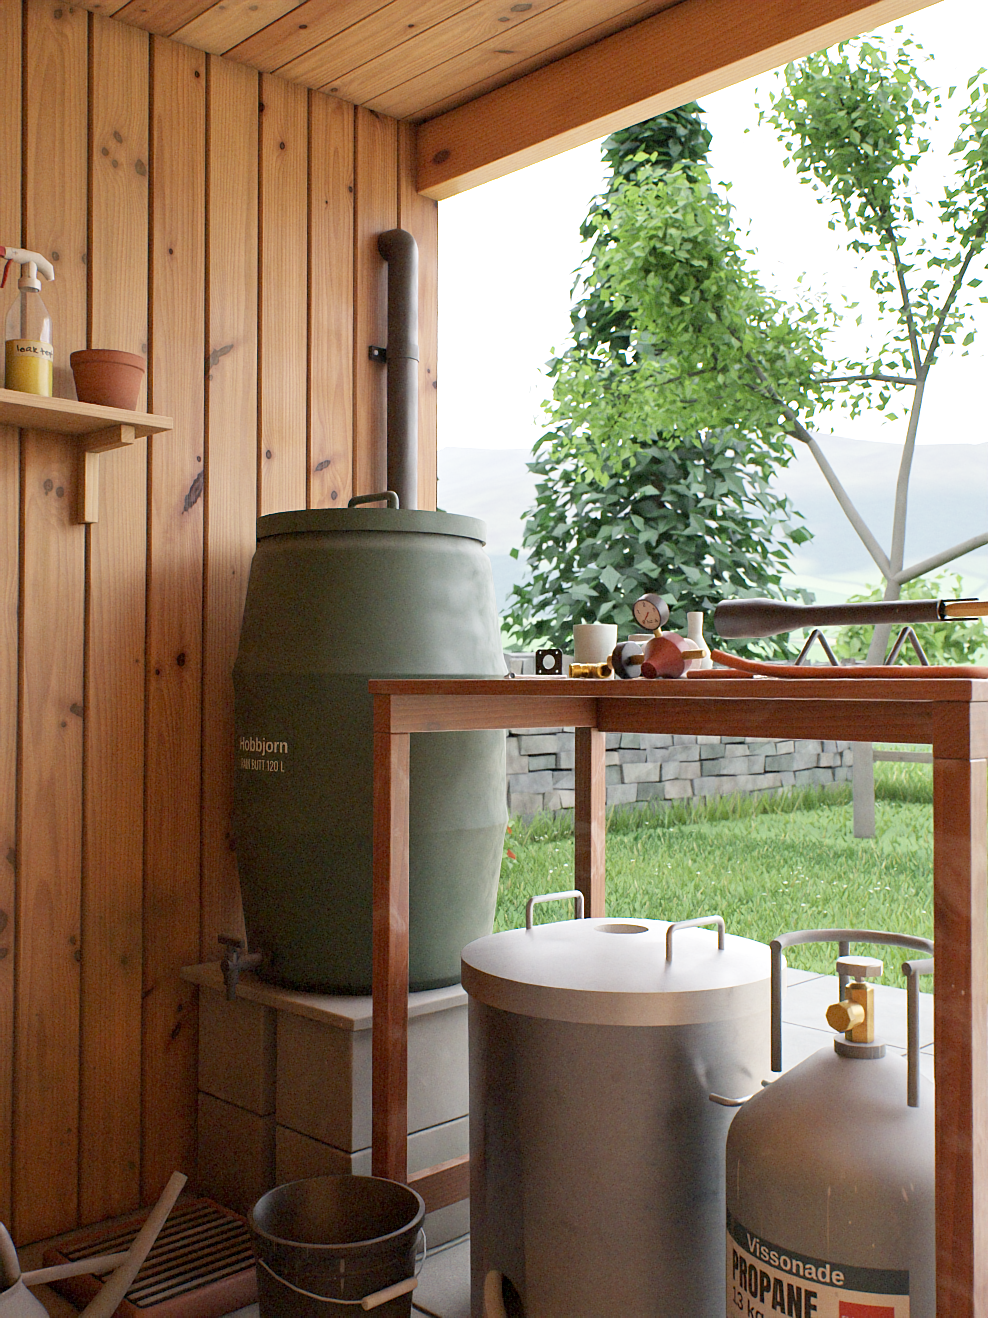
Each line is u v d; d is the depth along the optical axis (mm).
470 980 1778
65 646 2180
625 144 18197
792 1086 1505
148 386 2302
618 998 1627
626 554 18931
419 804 2082
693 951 1756
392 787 1901
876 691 1332
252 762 2146
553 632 18507
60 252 2181
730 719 2038
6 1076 2101
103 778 2227
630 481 19343
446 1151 2127
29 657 2135
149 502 2299
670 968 1693
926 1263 1364
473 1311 1807
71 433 2176
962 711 1273
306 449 2551
